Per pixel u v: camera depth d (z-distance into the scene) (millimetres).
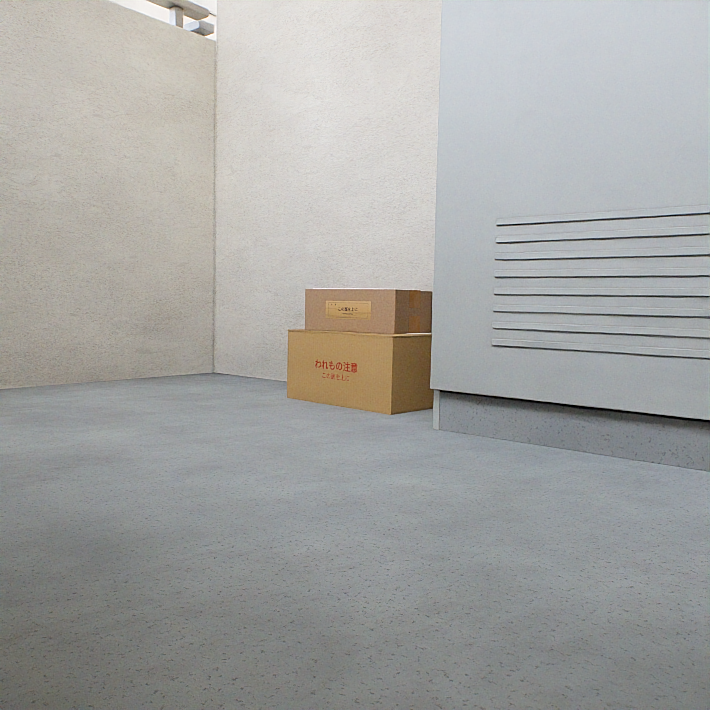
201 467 946
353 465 977
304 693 405
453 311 1216
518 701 402
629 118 1015
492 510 776
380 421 1346
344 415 1408
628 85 1014
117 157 1891
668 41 977
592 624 502
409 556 629
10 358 1706
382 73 1732
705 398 967
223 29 2095
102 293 1883
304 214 1918
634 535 701
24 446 1053
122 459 983
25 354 1734
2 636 465
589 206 1057
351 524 717
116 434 1161
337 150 1834
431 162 1653
